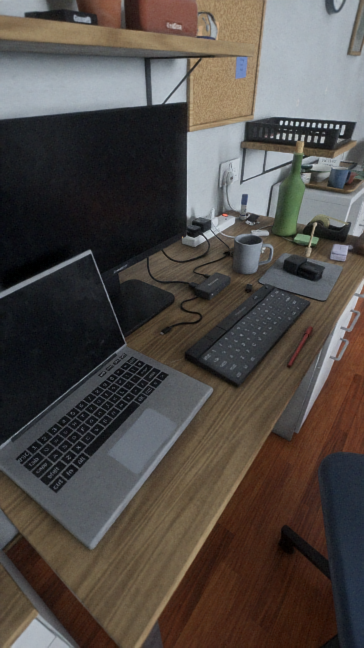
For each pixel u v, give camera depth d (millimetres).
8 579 488
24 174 519
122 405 574
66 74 675
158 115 698
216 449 524
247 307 806
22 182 521
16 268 566
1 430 502
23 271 578
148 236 816
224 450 523
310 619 920
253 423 563
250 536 1085
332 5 1458
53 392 568
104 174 642
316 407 1503
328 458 788
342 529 661
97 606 370
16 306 501
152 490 473
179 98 957
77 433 530
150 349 714
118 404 576
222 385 631
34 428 537
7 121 474
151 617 362
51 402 567
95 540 410
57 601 952
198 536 426
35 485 463
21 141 498
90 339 619
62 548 415
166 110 711
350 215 1886
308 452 1325
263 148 1272
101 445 513
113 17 574
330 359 1282
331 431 1402
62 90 681
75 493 454
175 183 825
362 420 1446
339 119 2225
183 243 1148
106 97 767
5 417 505
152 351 709
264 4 1096
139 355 676
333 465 769
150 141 707
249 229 1260
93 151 604
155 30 630
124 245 759
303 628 905
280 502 1171
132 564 402
